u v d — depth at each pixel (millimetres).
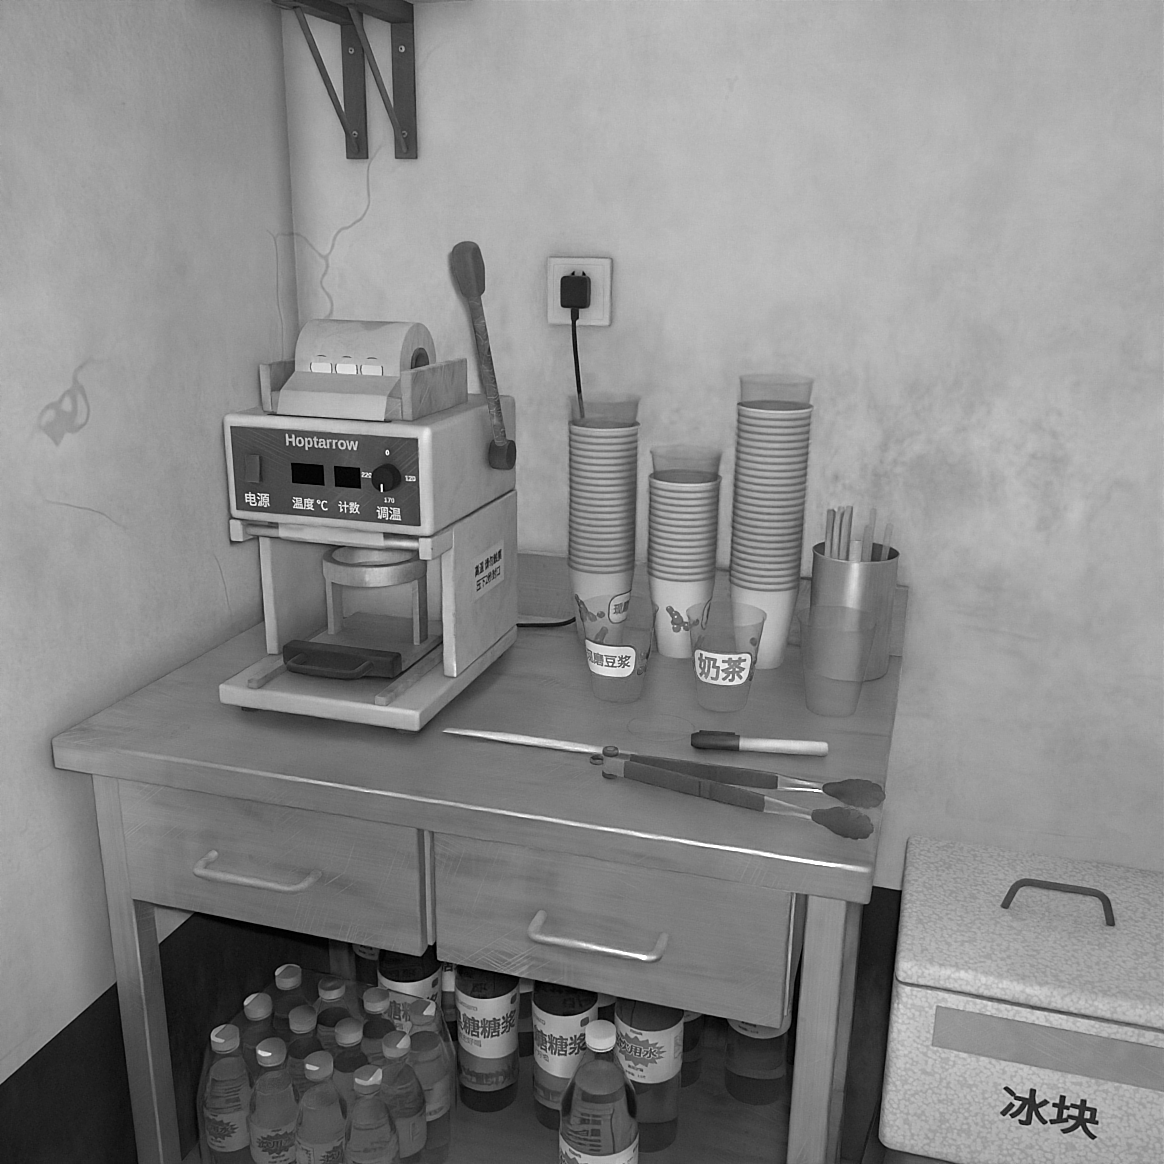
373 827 1149
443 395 1276
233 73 1431
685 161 1420
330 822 1162
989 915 1174
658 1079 1481
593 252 1482
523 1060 1688
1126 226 1301
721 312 1456
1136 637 1417
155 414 1352
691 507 1407
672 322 1477
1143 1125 1070
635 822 1068
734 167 1405
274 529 1266
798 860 1011
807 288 1418
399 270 1565
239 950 1638
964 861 1274
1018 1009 1075
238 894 1223
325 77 1436
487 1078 1562
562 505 1588
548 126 1456
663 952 1061
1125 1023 1053
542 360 1541
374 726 1265
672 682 1399
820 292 1415
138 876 1258
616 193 1454
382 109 1512
